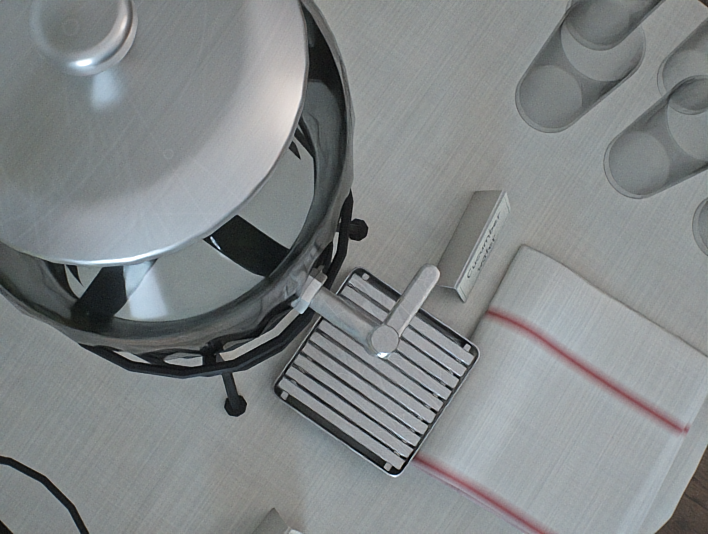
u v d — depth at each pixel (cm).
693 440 79.0
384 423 75.7
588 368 78.7
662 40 83.1
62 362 76.4
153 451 76.0
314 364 76.0
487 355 76.9
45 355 76.3
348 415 75.7
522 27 82.4
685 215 81.3
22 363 76.1
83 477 75.4
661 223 81.1
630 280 80.3
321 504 76.4
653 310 80.1
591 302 79.0
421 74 81.2
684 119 82.4
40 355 76.3
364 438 75.5
